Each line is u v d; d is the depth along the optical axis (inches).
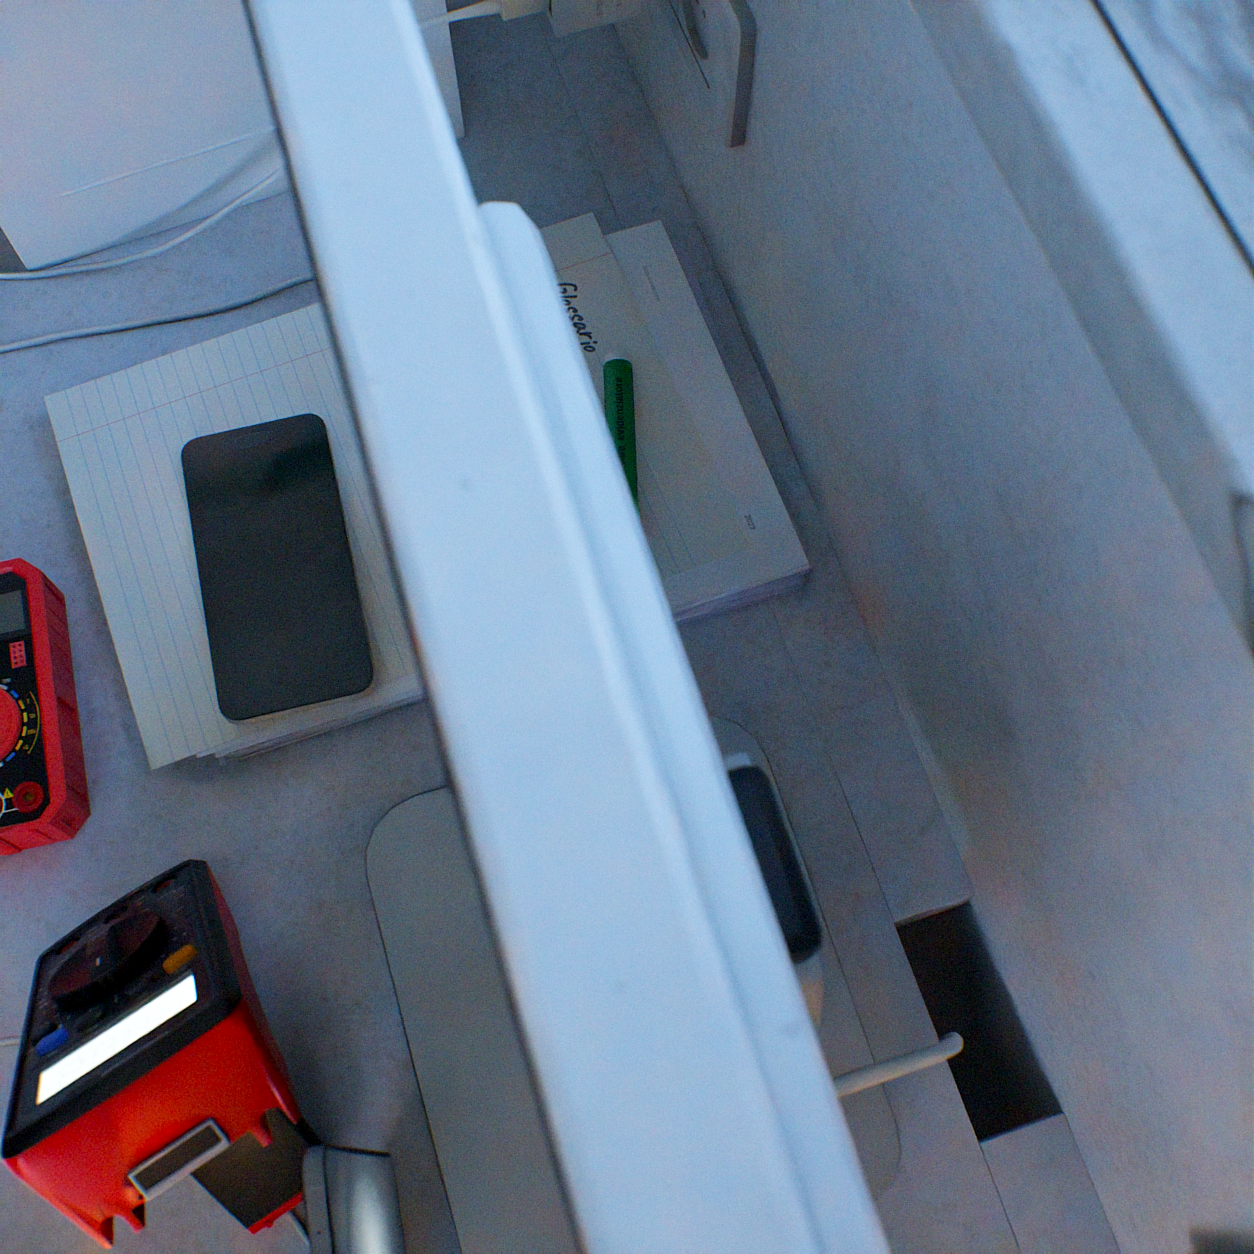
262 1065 19.04
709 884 12.12
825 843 25.84
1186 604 15.09
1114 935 19.71
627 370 27.91
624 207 30.91
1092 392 15.75
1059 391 16.53
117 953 21.79
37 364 29.58
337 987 24.95
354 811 26.10
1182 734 16.04
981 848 24.42
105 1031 20.18
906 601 24.48
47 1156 18.19
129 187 29.24
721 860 12.23
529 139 31.60
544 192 31.07
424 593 10.12
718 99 25.14
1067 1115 24.01
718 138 27.20
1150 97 12.84
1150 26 13.04
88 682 27.02
